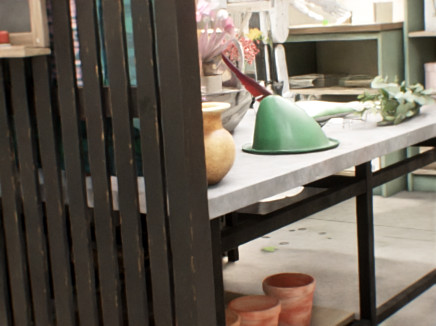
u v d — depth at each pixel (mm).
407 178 4683
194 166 1560
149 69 1558
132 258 1664
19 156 1810
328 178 2319
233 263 3459
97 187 1688
